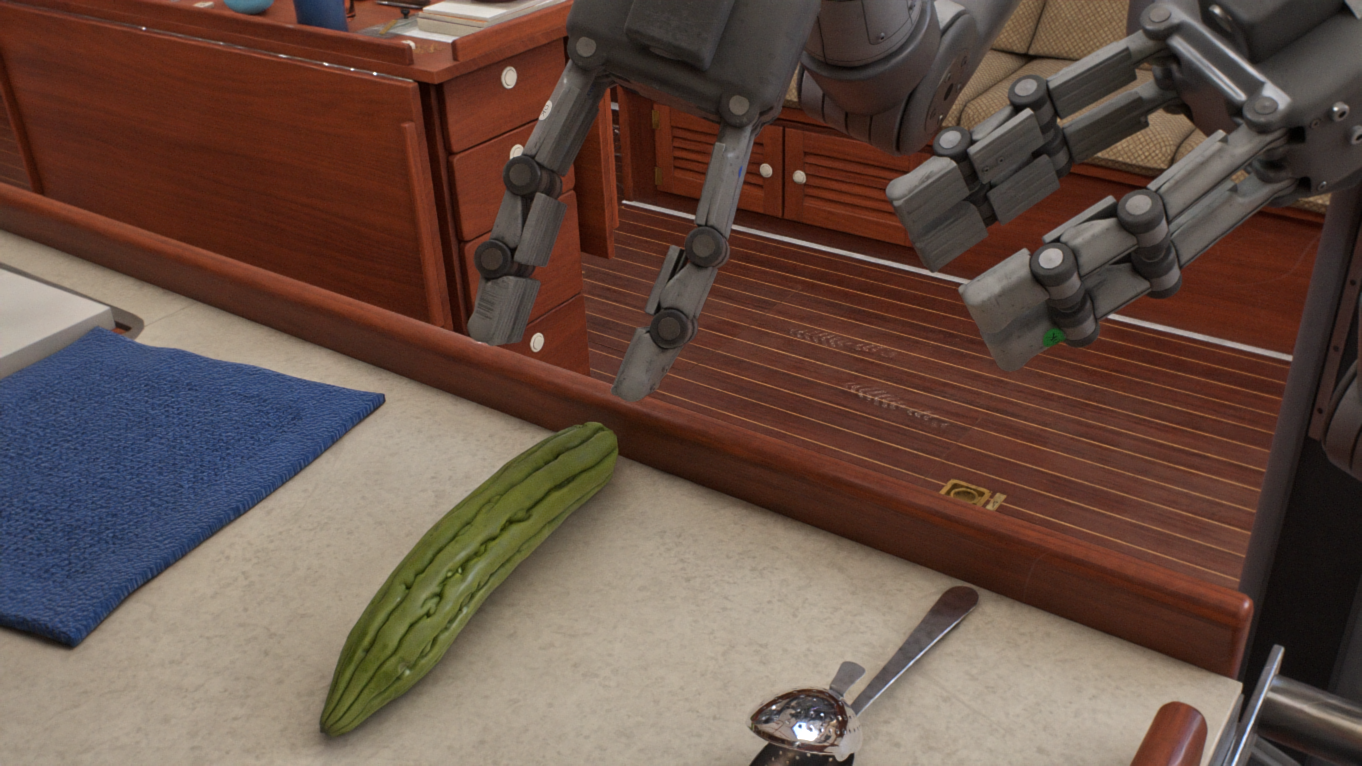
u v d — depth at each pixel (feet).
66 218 2.645
